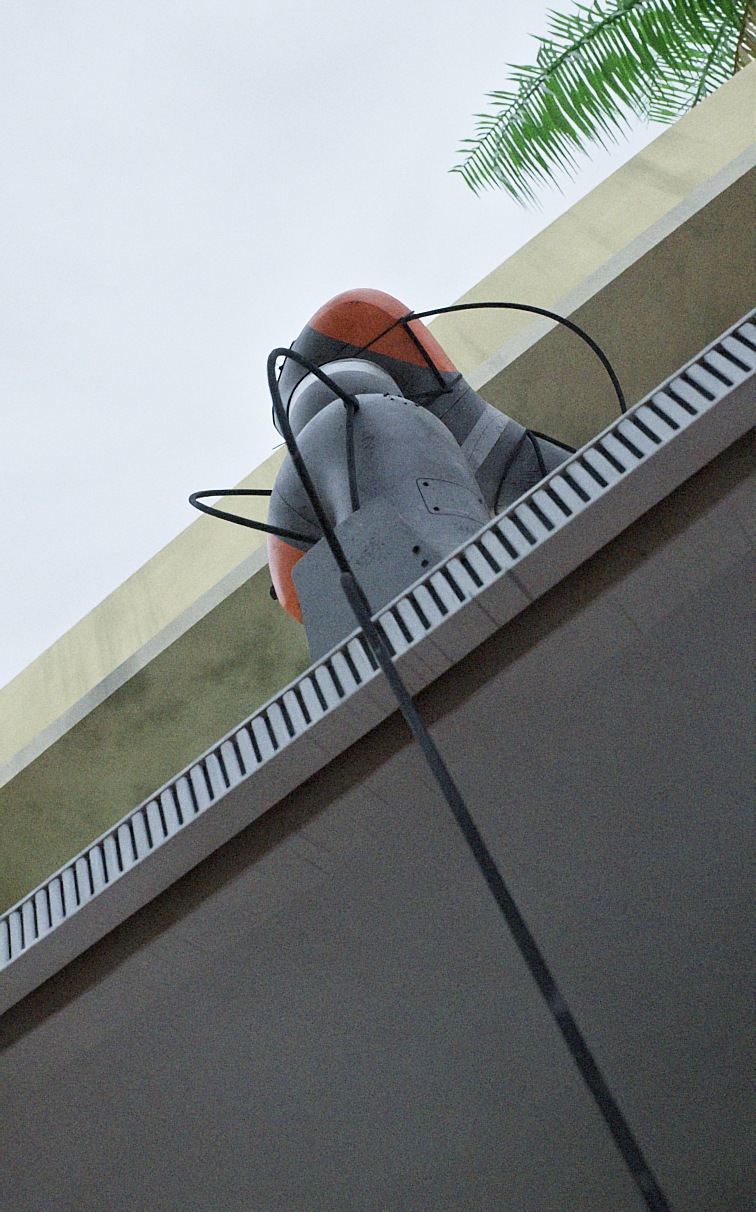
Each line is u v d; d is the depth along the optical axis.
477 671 0.624
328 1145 0.948
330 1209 1.024
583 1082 1.018
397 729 0.636
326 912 0.758
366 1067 0.889
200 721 2.853
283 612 2.734
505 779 0.733
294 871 0.655
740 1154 1.257
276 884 0.657
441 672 0.623
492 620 0.612
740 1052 1.087
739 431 0.587
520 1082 0.980
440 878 0.773
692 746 0.773
